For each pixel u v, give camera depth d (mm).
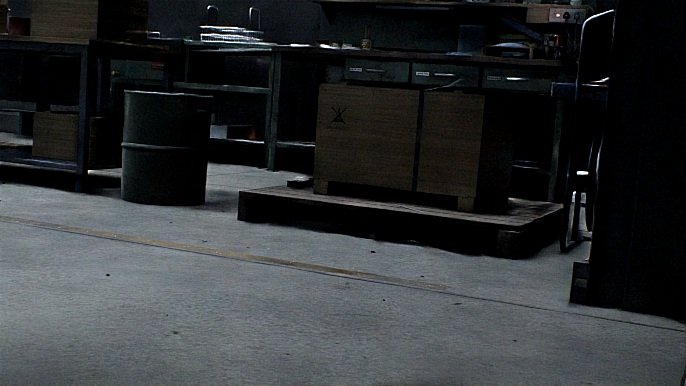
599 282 2692
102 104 7042
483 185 3701
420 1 6167
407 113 3709
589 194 3615
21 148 5085
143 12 4572
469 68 5619
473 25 6284
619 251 2662
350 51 5912
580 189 3766
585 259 3373
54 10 4382
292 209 4115
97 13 4285
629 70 2616
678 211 2536
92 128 4464
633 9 2600
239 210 3811
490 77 5569
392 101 3732
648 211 2569
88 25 4311
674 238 2545
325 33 6743
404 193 4198
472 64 5619
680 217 2535
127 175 4141
